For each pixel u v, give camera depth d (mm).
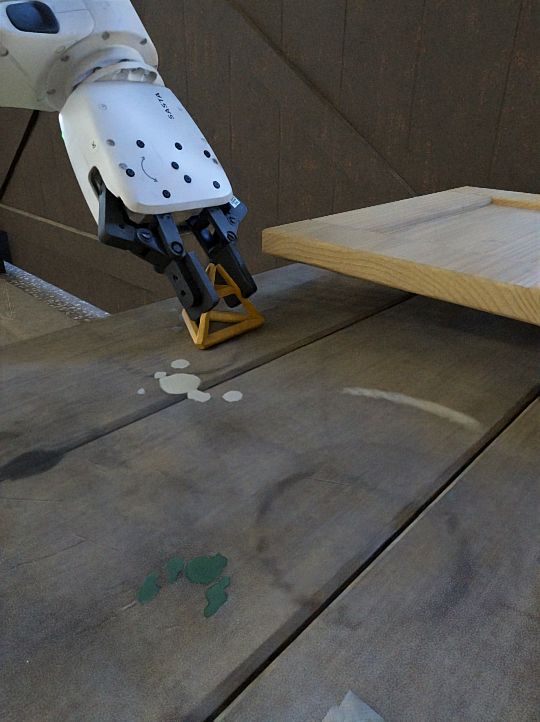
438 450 261
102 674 156
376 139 1190
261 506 222
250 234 1575
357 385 320
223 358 350
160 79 378
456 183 1093
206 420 282
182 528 210
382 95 1147
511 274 294
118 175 333
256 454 255
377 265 330
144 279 2009
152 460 249
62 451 258
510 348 374
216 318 402
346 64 1185
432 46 1042
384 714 147
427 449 262
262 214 1514
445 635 169
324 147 1267
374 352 364
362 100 1184
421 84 1081
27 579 186
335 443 265
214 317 402
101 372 329
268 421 282
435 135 1093
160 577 188
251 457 253
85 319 2433
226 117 1496
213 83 1491
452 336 392
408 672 158
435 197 545
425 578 189
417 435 273
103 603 178
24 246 2847
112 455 252
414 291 318
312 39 1226
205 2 1389
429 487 236
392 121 1150
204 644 165
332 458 253
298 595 182
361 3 1117
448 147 1082
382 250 338
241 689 158
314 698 150
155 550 199
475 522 216
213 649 164
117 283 2246
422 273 310
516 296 277
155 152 354
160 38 1587
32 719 144
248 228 1573
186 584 186
